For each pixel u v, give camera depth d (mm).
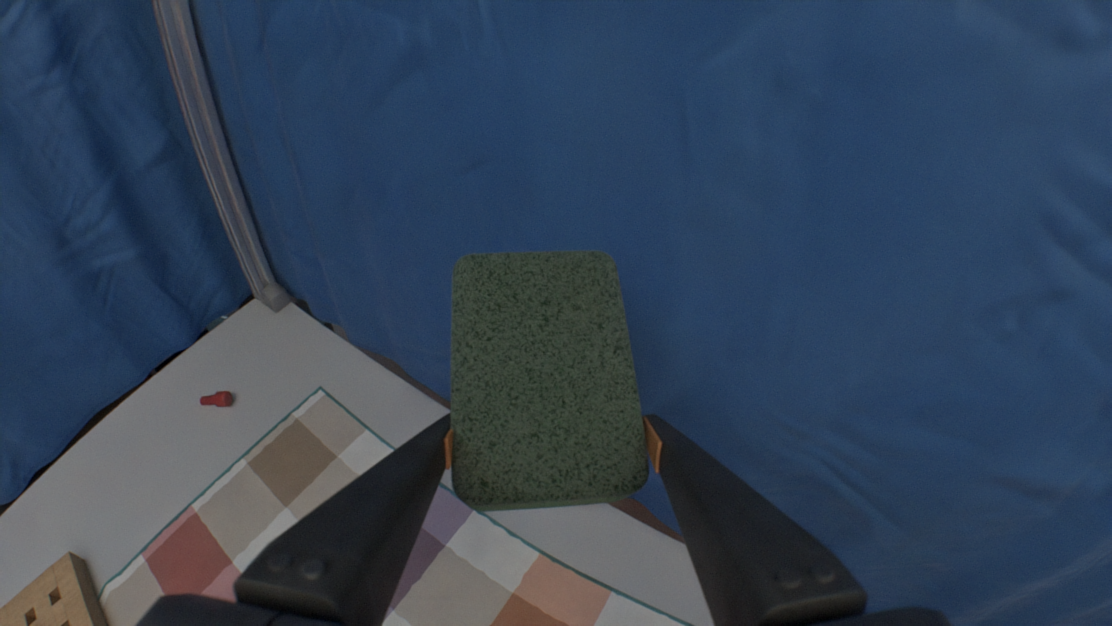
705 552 89
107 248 380
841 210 168
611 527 398
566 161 233
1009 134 110
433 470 124
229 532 358
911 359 186
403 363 501
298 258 492
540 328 166
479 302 169
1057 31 80
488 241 306
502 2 195
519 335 164
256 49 319
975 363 163
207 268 508
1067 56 82
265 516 376
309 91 312
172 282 472
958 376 172
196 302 518
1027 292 133
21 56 220
